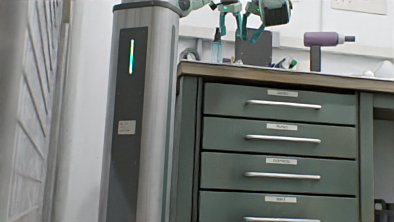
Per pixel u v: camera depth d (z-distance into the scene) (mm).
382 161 2810
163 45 1422
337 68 2835
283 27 2802
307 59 2804
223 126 1964
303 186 1997
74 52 2542
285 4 1707
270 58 2454
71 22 2496
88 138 2495
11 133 278
